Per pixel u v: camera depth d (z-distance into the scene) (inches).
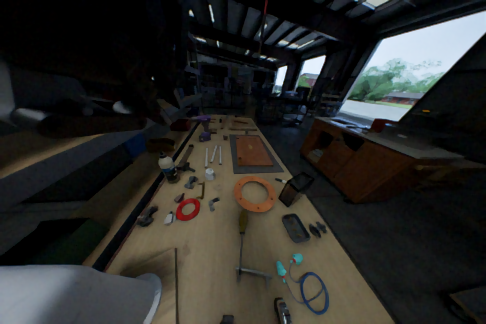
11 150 10.15
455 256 47.09
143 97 2.87
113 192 20.99
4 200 7.83
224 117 75.79
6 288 4.32
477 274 42.62
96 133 2.41
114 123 2.68
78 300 5.29
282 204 22.67
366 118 325.43
